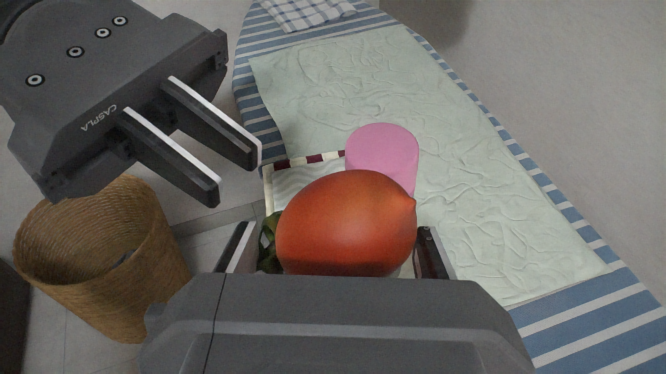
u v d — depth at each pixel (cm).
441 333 12.6
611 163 59.4
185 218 154.9
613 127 57.5
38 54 21.7
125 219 140.2
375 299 13.6
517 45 70.9
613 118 57.1
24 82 20.7
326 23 85.8
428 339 12.5
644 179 55.2
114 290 109.9
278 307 13.3
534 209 55.3
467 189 57.9
